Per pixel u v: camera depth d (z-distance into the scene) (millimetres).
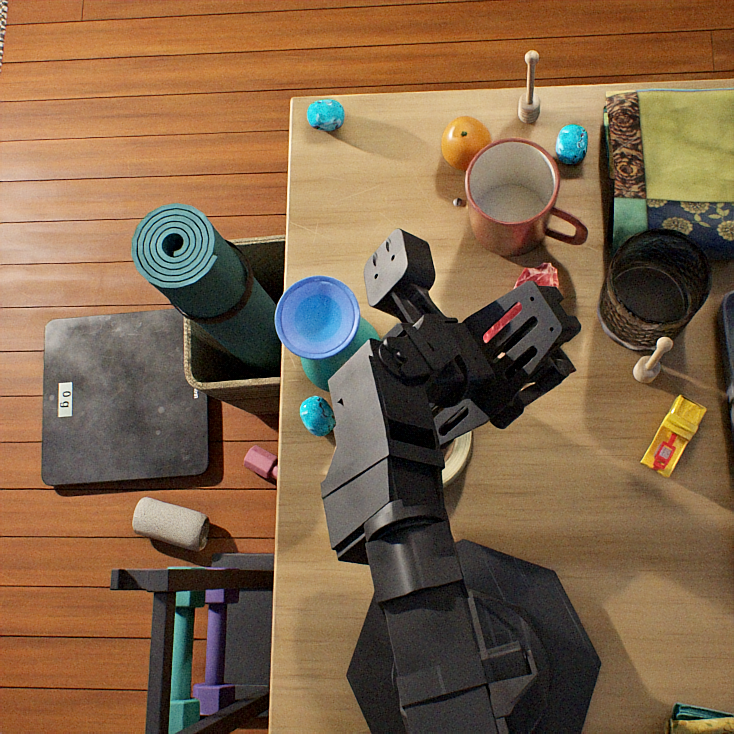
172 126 1792
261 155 1760
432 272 645
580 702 799
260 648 1549
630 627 817
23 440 1687
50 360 1689
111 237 1755
